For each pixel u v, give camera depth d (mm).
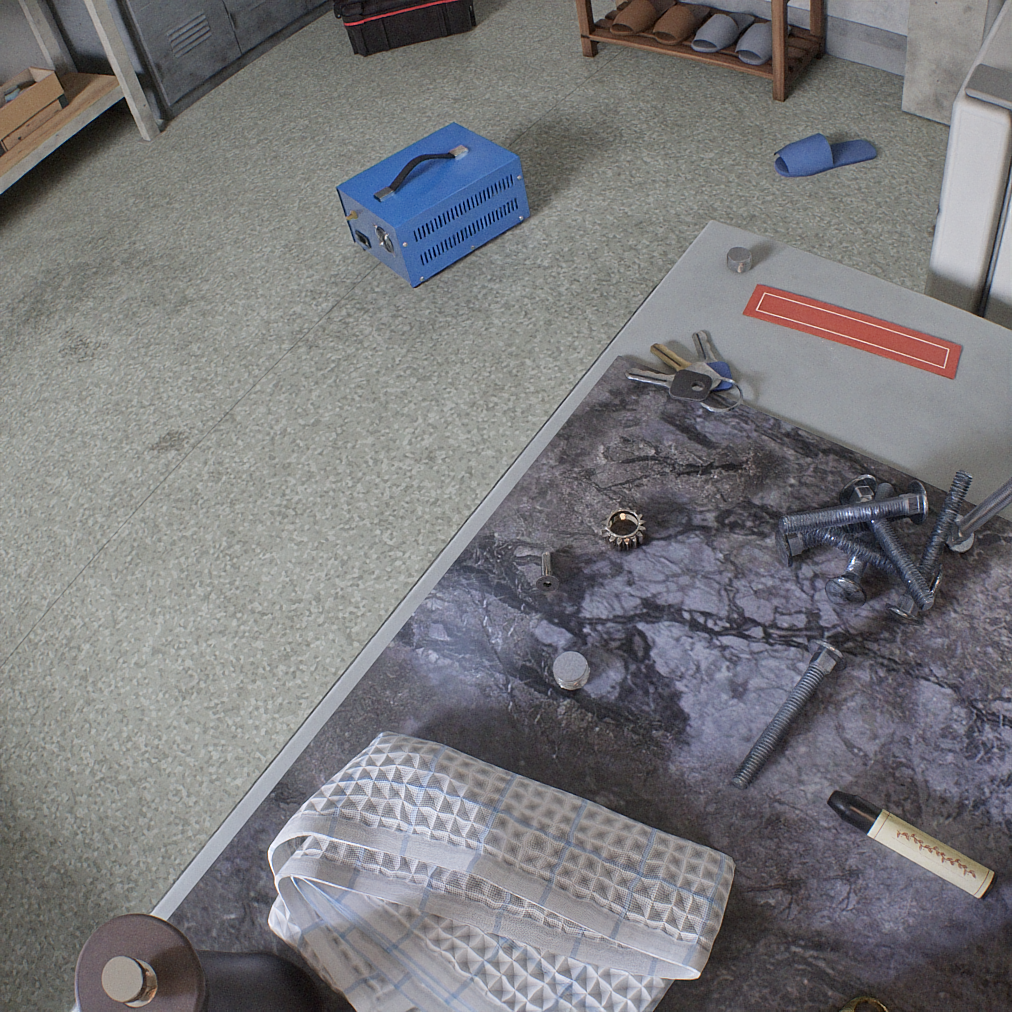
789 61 1963
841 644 421
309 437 1556
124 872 1131
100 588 1437
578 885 347
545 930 337
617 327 1595
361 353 1659
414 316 1695
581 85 2127
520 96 2134
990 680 393
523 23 2404
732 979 337
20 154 2097
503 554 484
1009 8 557
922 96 1830
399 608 477
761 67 1956
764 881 360
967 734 380
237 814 420
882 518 419
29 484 1615
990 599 418
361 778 382
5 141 2113
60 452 1650
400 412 1556
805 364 531
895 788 373
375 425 1547
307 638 1321
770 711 408
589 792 400
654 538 475
